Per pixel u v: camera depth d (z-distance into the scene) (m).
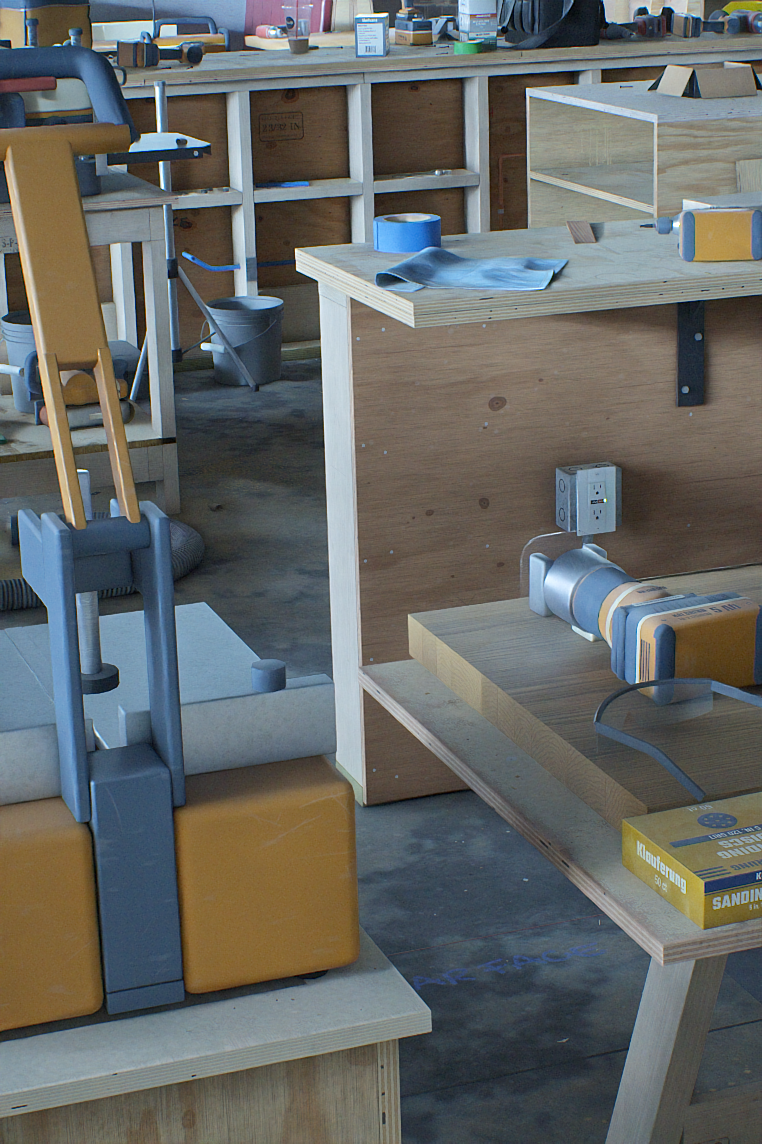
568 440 3.971
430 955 3.499
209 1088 1.749
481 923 3.598
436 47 7.803
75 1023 1.769
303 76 7.369
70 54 1.796
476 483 3.933
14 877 1.696
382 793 4.032
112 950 1.740
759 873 1.811
